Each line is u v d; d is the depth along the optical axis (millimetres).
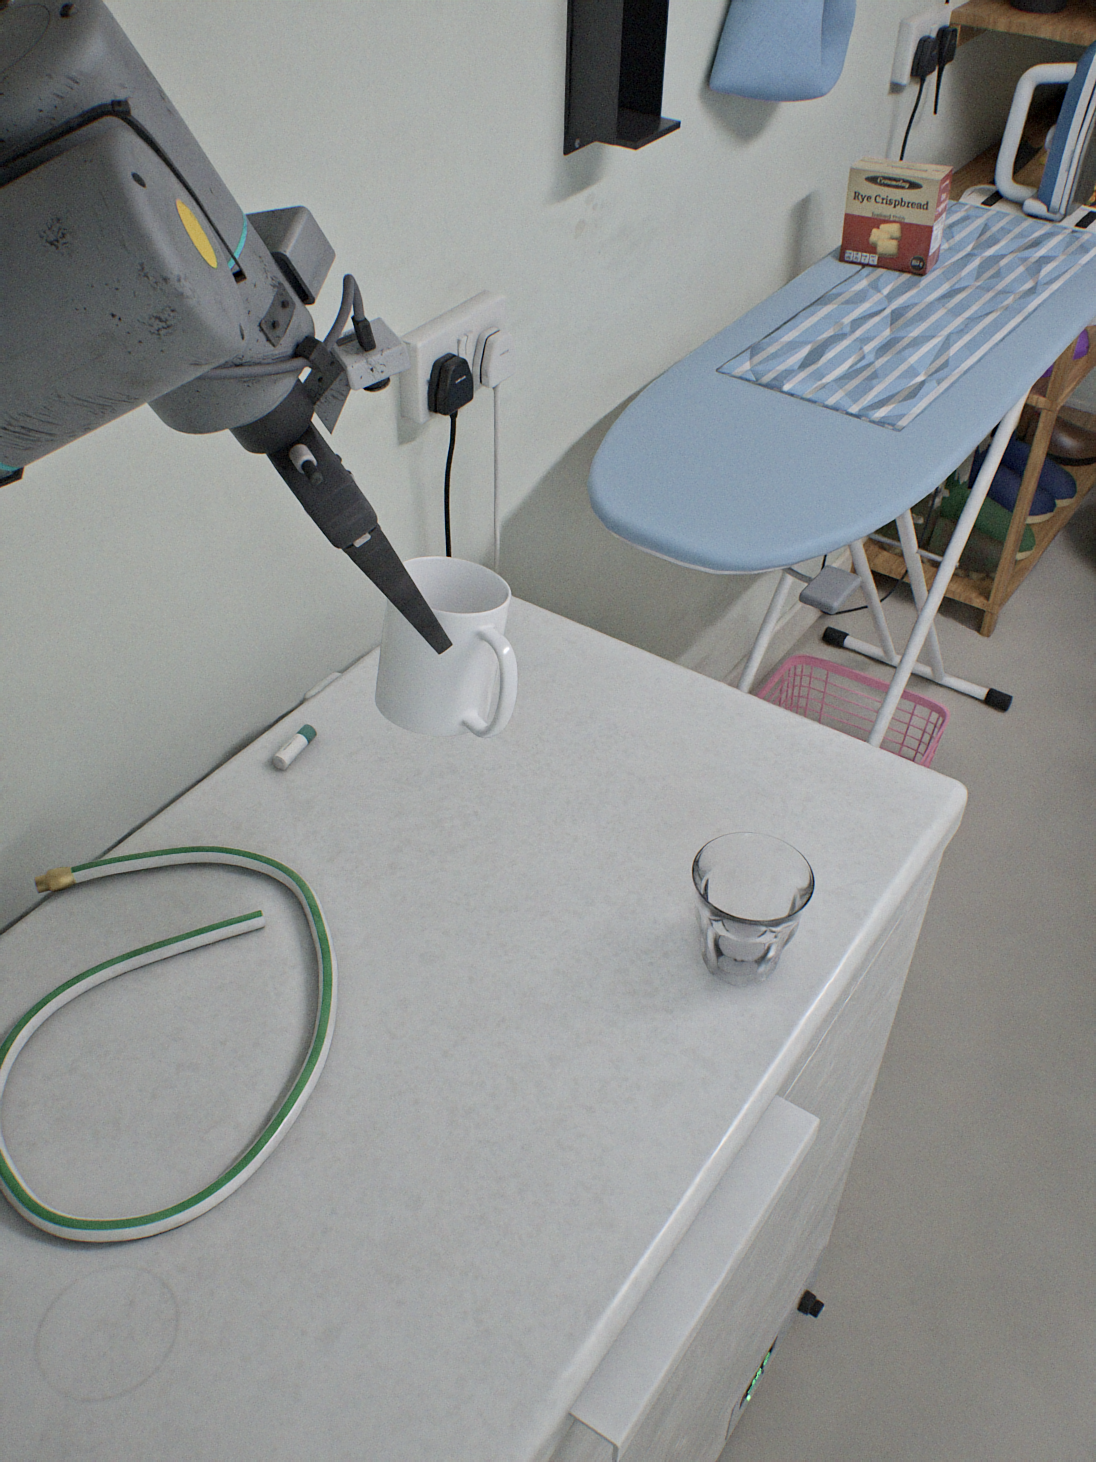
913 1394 1628
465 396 1372
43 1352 792
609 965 1018
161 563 1172
